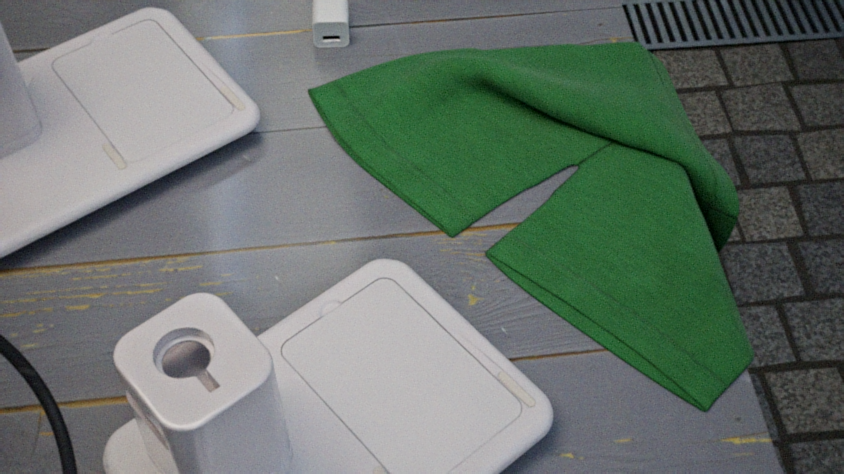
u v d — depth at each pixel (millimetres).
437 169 750
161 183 748
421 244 716
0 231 693
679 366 655
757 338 1569
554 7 865
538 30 848
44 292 690
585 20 855
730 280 1636
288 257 709
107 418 635
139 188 745
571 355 664
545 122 781
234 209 734
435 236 720
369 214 732
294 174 753
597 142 769
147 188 745
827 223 1701
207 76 782
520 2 868
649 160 757
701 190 763
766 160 1783
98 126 751
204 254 710
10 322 676
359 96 793
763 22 2003
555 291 689
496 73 774
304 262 706
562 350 666
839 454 1456
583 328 674
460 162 756
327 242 717
